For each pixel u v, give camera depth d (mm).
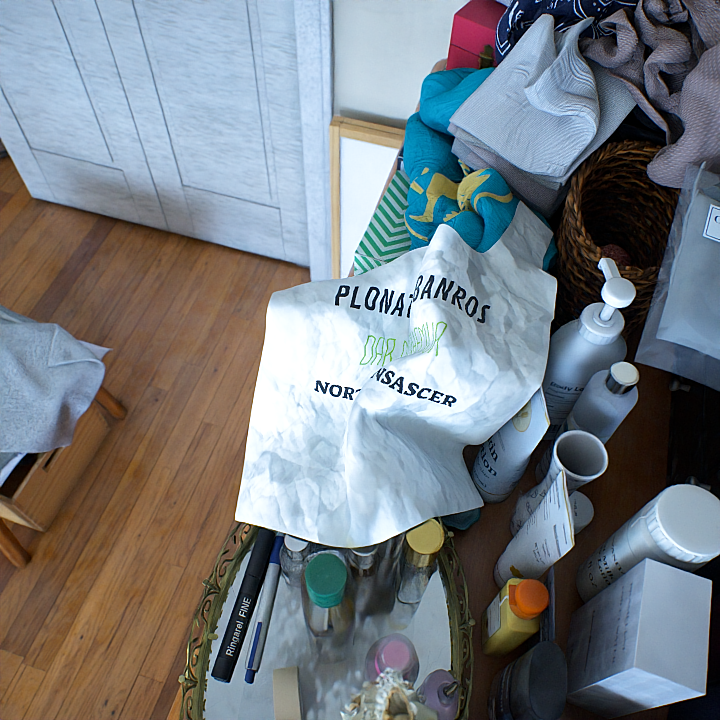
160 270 1872
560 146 609
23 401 1278
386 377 468
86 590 1397
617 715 502
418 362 457
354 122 1313
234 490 1523
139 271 1869
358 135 1306
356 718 393
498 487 577
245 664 521
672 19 588
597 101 604
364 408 469
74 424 1345
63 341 1345
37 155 1830
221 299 1822
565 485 439
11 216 1970
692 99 553
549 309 515
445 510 483
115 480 1530
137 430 1600
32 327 1372
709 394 581
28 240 1921
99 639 1347
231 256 1907
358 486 464
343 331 509
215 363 1708
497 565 559
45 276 1851
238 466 1555
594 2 669
